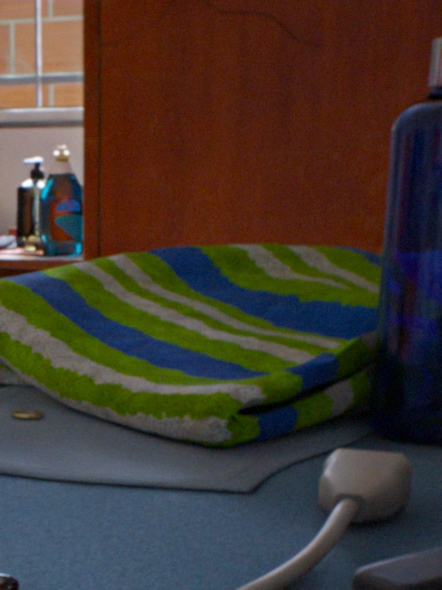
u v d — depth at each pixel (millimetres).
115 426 522
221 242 1195
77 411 553
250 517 395
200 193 1192
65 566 352
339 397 501
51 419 538
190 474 444
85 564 353
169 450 479
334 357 492
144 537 377
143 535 379
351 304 578
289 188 1158
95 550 365
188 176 1192
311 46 1119
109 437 502
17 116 3056
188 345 556
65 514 402
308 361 492
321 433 503
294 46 1125
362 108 1115
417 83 1092
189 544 369
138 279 640
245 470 448
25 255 2673
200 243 1204
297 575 331
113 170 1220
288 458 464
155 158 1200
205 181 1187
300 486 430
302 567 333
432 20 1075
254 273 656
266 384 477
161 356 547
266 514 398
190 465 456
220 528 384
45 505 412
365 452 400
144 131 1198
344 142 1128
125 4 1175
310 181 1149
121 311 601
